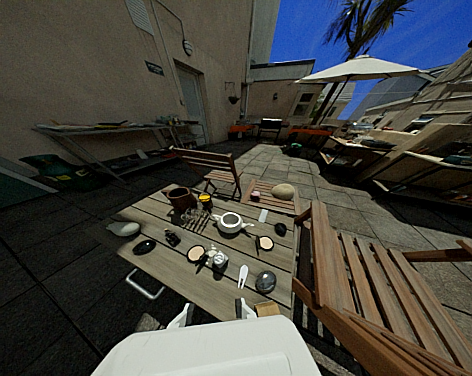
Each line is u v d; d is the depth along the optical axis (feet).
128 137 5.783
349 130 6.484
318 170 7.414
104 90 4.505
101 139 4.973
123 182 4.920
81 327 1.722
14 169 3.560
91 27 3.744
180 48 6.219
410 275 1.539
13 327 1.695
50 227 3.135
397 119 18.136
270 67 12.067
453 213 4.287
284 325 0.397
